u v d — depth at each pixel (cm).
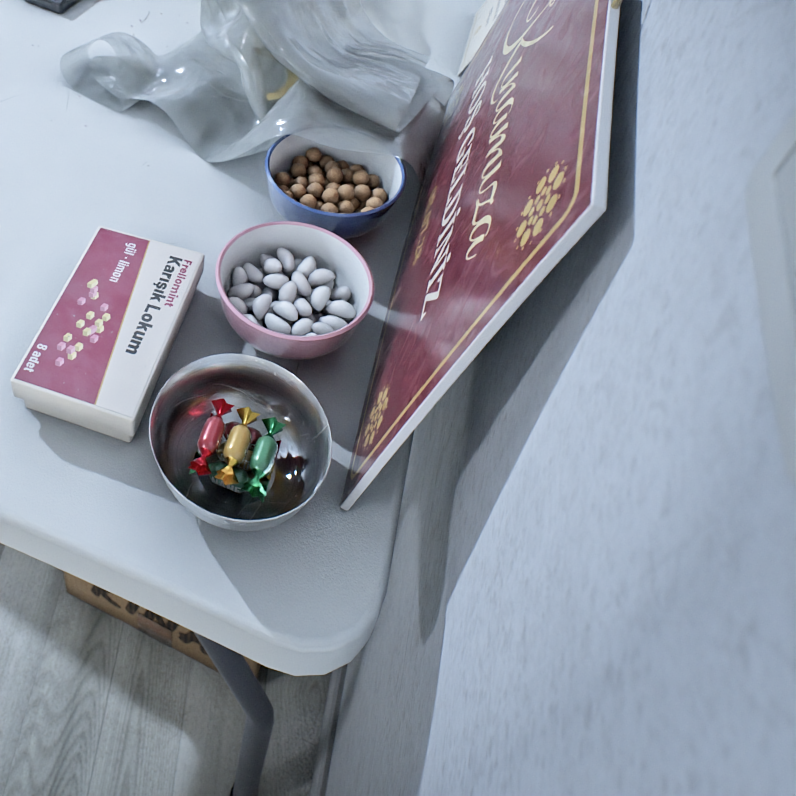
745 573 17.2
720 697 17.1
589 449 28.4
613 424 26.6
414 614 58.3
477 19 85.4
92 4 91.0
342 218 59.9
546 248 32.5
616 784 20.9
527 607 31.2
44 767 105.1
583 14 42.6
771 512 16.8
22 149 73.4
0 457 52.2
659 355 24.4
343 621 45.5
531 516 33.5
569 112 37.3
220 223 66.5
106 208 67.9
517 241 36.4
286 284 57.0
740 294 20.5
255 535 48.6
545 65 45.4
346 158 67.9
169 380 50.7
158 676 111.3
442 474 60.7
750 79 24.0
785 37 22.7
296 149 67.4
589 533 26.4
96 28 87.5
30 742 106.8
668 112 30.5
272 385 52.3
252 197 68.7
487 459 45.2
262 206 67.9
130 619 113.7
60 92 79.5
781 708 15.2
